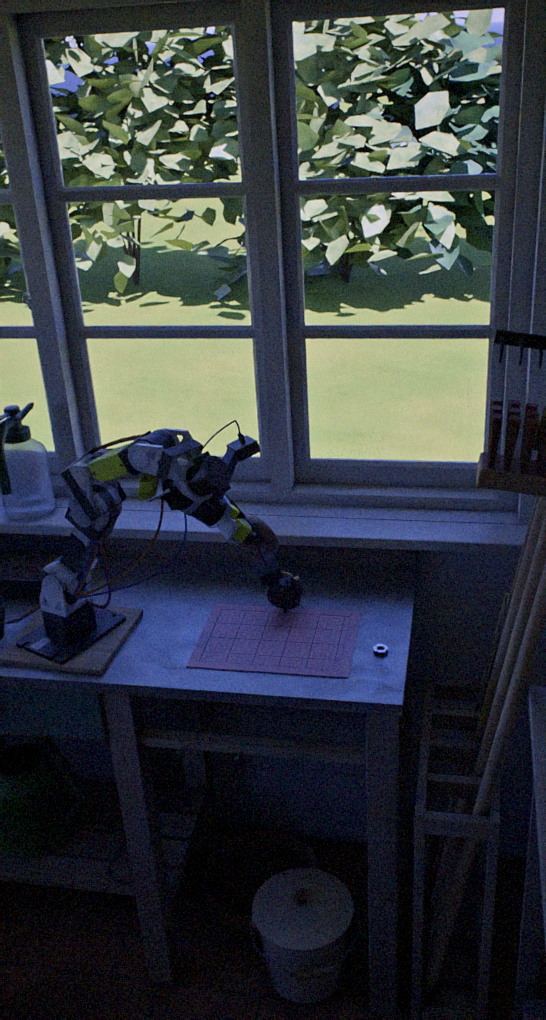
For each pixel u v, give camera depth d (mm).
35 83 1903
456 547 1965
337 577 2062
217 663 1802
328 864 2453
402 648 1816
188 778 2406
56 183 1986
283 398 2050
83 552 1741
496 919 2275
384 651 1796
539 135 1726
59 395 2149
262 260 1924
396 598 1974
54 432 2255
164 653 1846
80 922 2336
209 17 1789
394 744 1736
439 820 1741
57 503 2232
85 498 1661
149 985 2170
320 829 2516
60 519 2156
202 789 2414
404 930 2262
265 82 1772
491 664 1931
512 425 1303
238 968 2196
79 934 2305
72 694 1818
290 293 1998
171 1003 2127
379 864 1878
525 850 2415
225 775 2493
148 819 1946
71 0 1771
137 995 2150
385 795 1795
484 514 2061
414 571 2066
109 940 2285
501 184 1824
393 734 1726
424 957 2151
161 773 2532
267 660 1801
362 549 2068
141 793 1913
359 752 1786
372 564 2081
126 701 1811
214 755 2468
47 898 2407
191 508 1593
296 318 2019
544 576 1451
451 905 1896
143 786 1907
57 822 2243
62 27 1846
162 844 2255
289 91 1821
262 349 2065
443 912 2064
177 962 2197
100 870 2195
